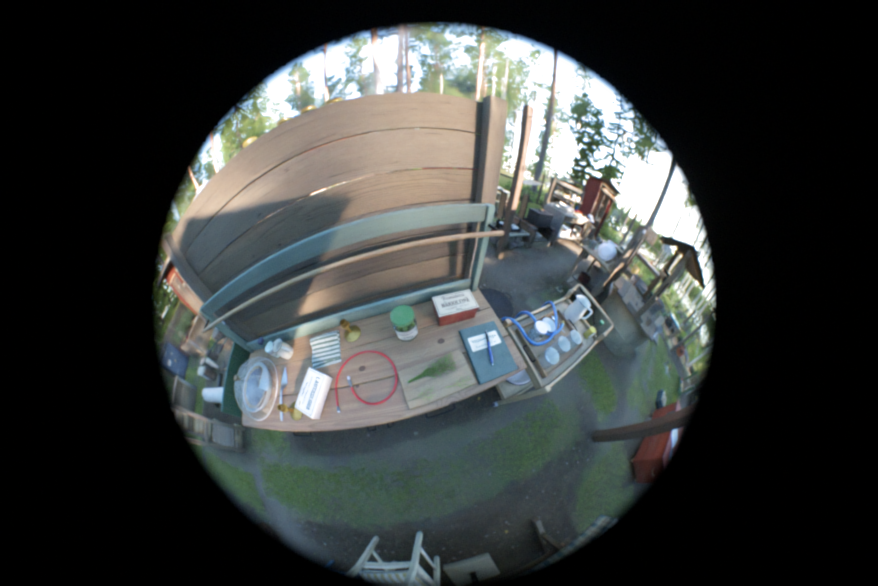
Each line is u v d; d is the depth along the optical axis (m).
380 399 0.448
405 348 0.567
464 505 0.568
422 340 0.588
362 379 0.487
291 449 0.703
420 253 0.640
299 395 0.382
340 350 0.552
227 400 0.242
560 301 0.880
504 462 0.787
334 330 0.611
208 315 0.218
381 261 0.604
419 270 0.709
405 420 1.057
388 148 0.300
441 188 0.451
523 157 1.138
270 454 0.569
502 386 1.003
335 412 0.402
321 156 0.241
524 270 2.217
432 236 0.595
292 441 0.760
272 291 0.294
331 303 0.662
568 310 0.789
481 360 0.514
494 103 0.196
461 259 0.739
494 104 0.199
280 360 0.495
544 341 0.706
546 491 0.508
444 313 0.571
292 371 0.473
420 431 1.002
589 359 1.239
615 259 1.291
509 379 1.027
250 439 0.561
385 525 0.407
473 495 0.625
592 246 1.310
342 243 0.373
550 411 1.000
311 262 0.477
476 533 0.350
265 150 0.127
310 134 0.173
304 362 0.506
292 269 0.455
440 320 0.589
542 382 0.594
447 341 0.584
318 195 0.325
